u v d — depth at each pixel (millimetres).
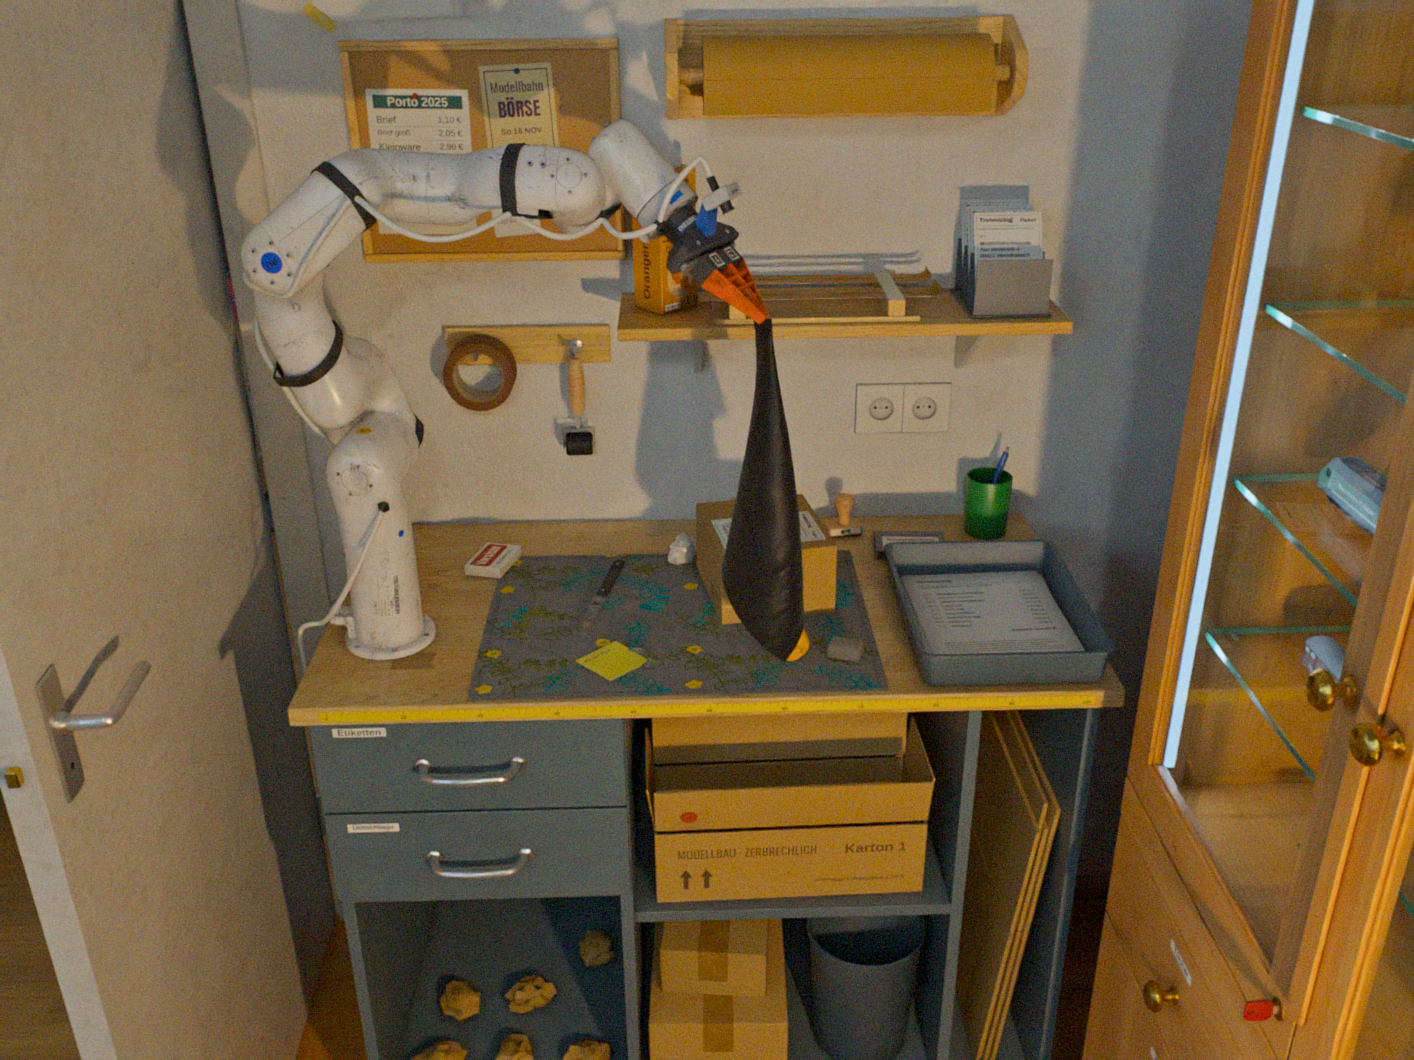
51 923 1416
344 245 1519
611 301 2050
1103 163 1980
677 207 1552
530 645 1827
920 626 1855
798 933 2408
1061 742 1900
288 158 1942
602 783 1778
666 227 1567
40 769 1341
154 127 1728
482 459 2161
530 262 2020
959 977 2255
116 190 1592
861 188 1985
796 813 1870
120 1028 1519
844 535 2136
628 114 1928
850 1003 2057
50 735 1361
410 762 1754
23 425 1329
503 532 2161
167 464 1730
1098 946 2484
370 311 2046
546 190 1499
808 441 2164
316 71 1890
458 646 1828
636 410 2131
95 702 1479
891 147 1960
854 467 2187
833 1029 2107
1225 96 1942
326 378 1647
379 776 1762
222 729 1916
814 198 1990
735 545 1691
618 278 2035
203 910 1810
